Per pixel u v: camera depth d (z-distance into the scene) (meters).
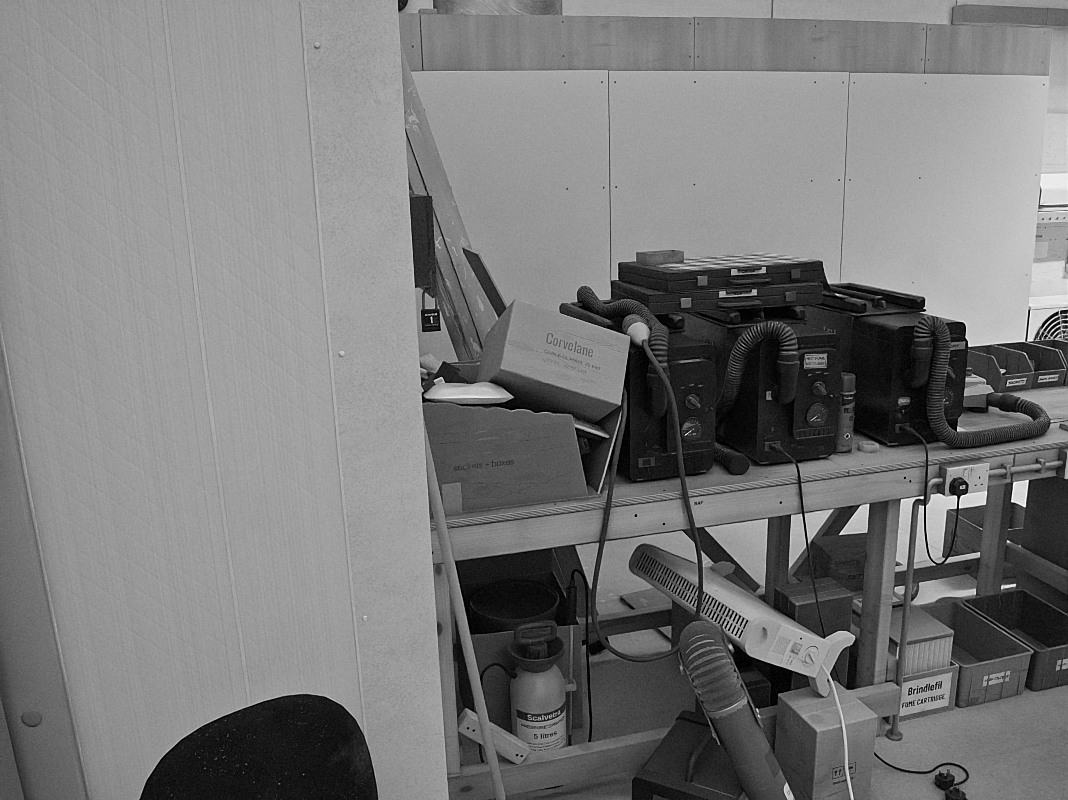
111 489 1.515
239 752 1.453
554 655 2.777
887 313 2.822
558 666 2.925
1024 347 3.558
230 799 1.445
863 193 4.400
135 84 1.378
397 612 1.700
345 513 1.628
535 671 2.727
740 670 2.825
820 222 4.378
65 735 1.564
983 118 4.474
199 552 1.579
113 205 1.411
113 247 1.426
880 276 4.536
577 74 3.908
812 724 2.487
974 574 3.950
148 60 1.374
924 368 2.604
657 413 2.392
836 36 4.183
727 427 2.752
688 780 2.267
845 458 2.650
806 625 2.726
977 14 5.108
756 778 2.173
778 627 2.449
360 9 1.433
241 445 1.554
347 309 1.542
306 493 1.603
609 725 3.013
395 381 1.594
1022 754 2.769
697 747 2.307
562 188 4.013
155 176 1.417
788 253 4.373
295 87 1.439
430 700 1.763
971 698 3.017
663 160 4.101
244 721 1.464
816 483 2.538
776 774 2.183
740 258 2.931
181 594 1.589
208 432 1.534
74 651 1.563
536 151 3.944
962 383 2.699
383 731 1.753
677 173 4.132
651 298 2.632
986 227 4.631
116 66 1.365
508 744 2.488
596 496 2.406
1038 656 3.050
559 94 3.910
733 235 4.277
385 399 1.597
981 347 3.521
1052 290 5.740
